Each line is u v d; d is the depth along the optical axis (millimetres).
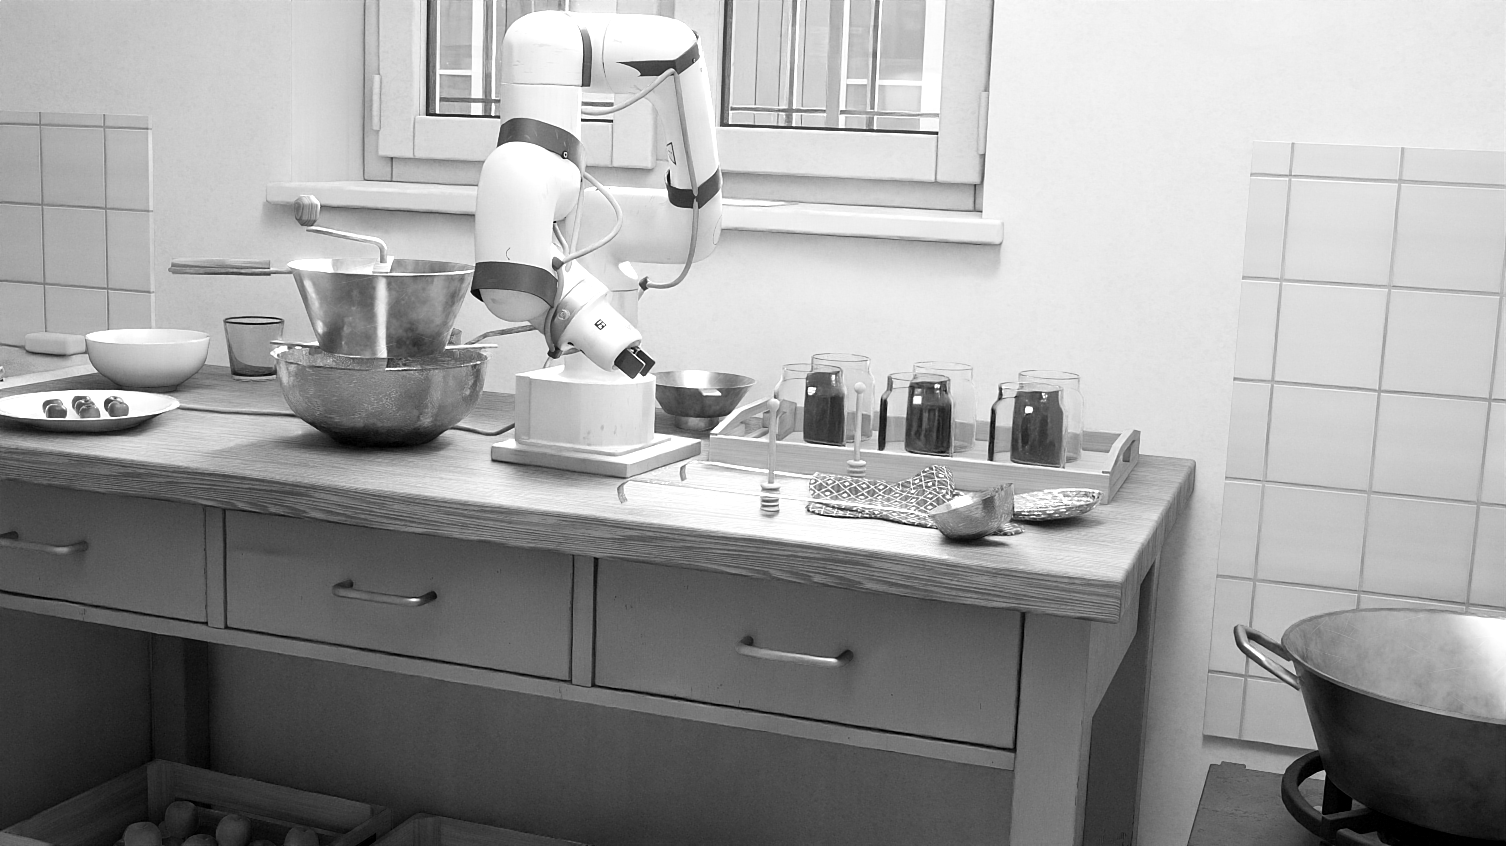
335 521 1752
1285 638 1750
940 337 2165
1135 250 2068
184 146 2510
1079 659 1549
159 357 2224
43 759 2456
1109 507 1777
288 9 2417
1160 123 2036
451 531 1706
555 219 1712
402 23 2541
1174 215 2046
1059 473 1797
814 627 1637
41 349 2584
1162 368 2077
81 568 1931
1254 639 1778
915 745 1620
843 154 2342
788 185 2398
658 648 1697
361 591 1765
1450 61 1918
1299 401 2019
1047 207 2096
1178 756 2139
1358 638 1859
